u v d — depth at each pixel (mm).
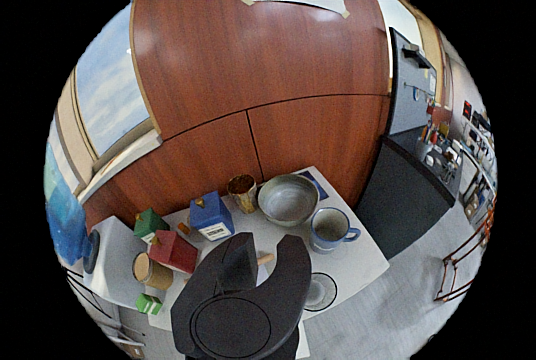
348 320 535
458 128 887
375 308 524
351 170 665
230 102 317
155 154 322
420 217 385
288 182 406
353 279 223
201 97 283
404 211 491
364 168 700
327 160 559
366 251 261
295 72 307
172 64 199
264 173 501
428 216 335
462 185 576
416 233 408
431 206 318
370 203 763
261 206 346
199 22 147
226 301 54
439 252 524
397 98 379
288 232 343
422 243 710
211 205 308
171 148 333
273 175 520
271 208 384
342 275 238
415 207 416
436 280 350
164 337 391
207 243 346
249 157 440
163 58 177
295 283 66
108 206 327
